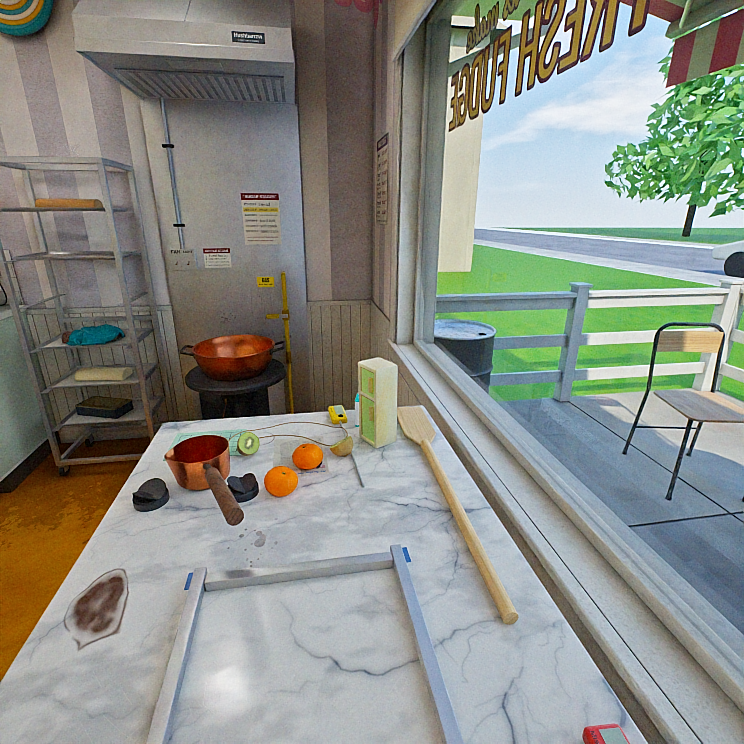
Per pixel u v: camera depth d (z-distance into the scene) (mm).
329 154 2435
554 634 598
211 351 2402
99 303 2503
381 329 2460
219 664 557
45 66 2097
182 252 2430
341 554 738
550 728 488
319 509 850
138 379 2253
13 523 2030
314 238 2576
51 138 2198
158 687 529
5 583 1701
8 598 1635
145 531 789
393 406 1061
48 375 2588
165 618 619
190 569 705
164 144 2250
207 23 1560
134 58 1629
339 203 2532
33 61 2083
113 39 1526
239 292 2594
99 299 2495
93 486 2308
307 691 526
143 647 578
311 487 918
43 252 2249
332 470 979
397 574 680
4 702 511
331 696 520
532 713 503
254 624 611
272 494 876
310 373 2856
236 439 1104
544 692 525
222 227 2456
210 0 1676
